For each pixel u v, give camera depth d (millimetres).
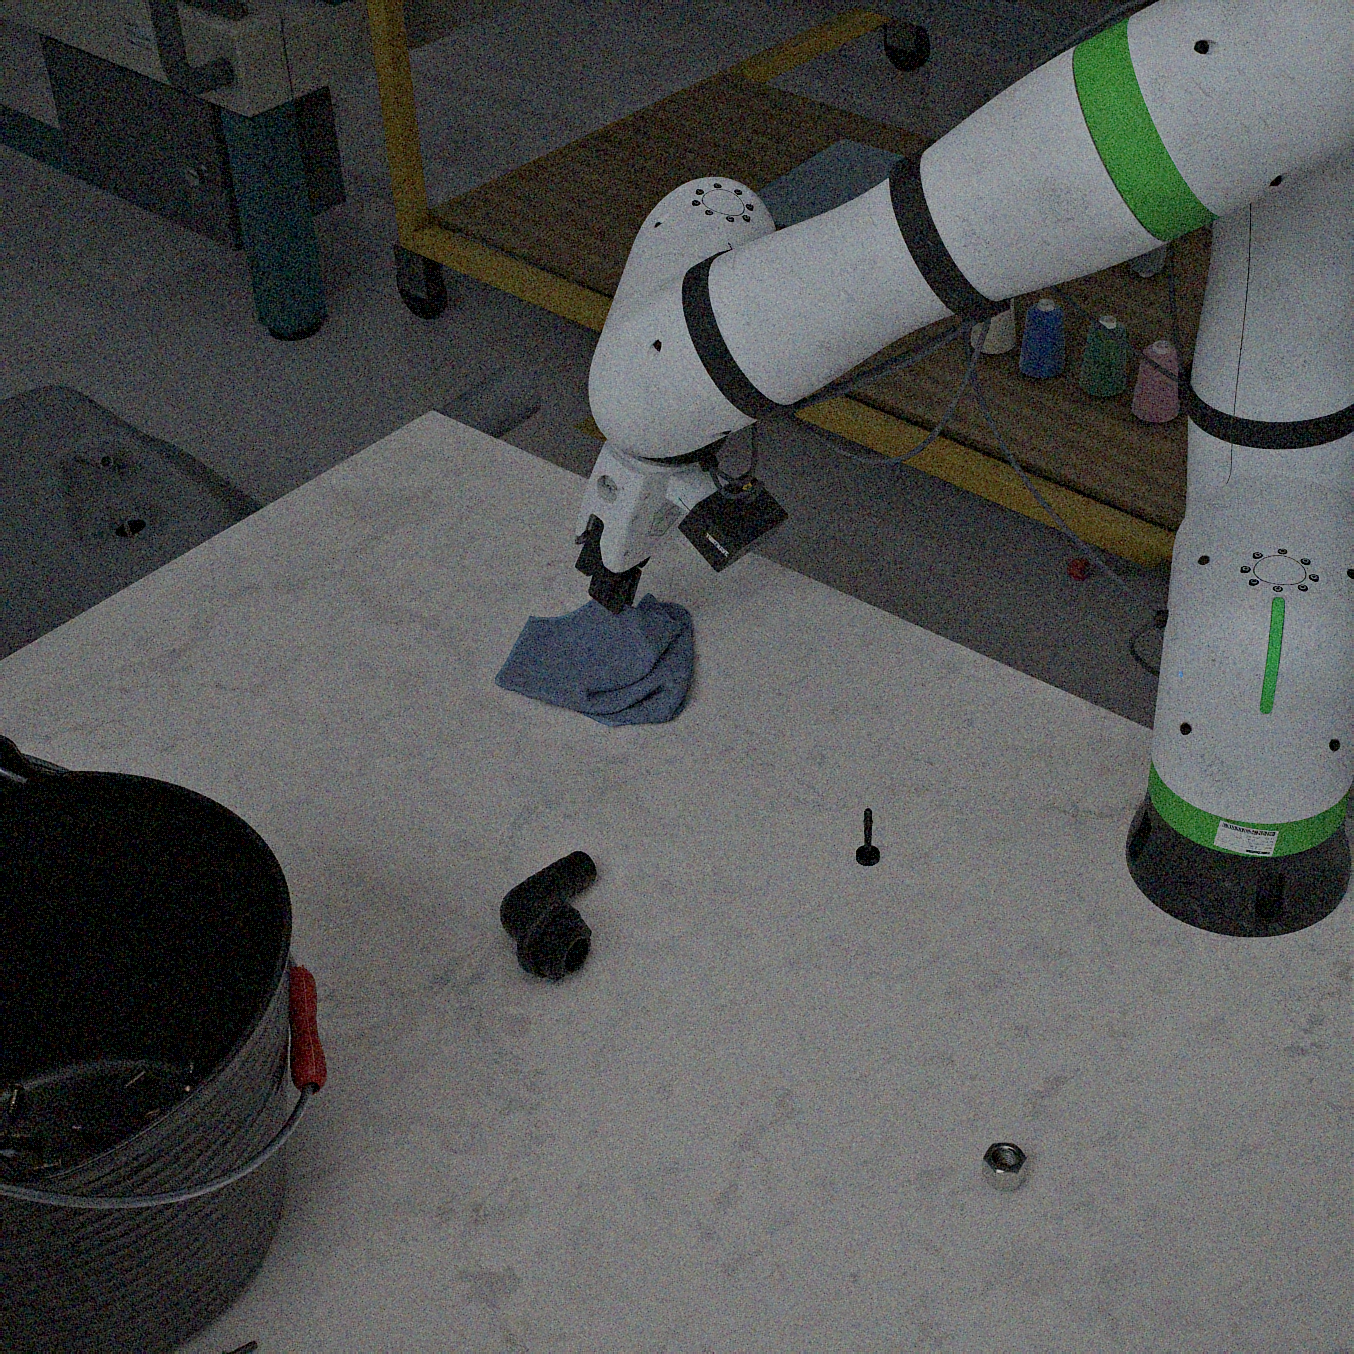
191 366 3638
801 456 3339
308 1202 1368
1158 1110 1396
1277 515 1467
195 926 1382
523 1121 1412
